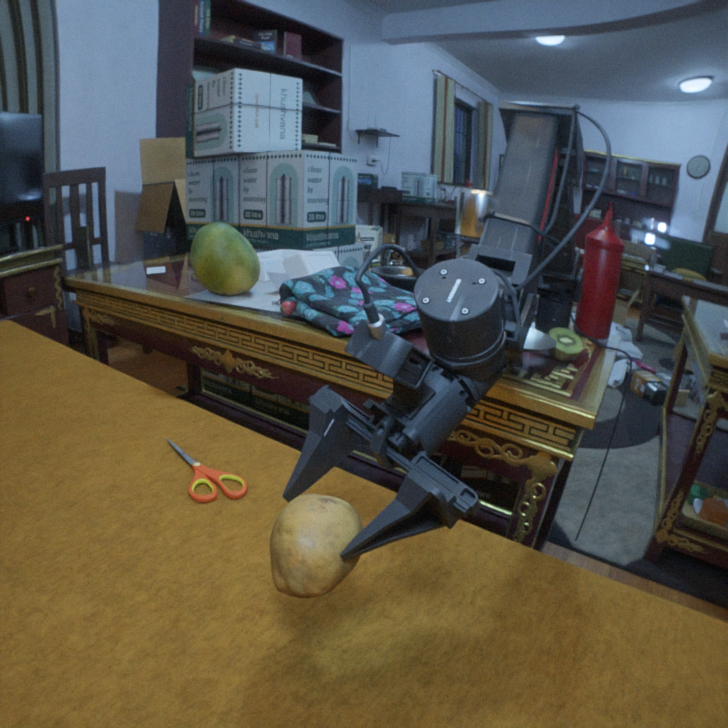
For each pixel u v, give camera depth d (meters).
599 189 0.308
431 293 0.334
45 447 0.728
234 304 0.899
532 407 0.578
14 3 1.707
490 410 0.639
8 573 0.472
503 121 0.447
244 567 0.519
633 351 2.738
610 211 5.965
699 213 5.226
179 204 2.097
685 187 5.234
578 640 0.408
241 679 0.387
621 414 1.925
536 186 0.395
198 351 1.021
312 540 0.344
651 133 5.260
